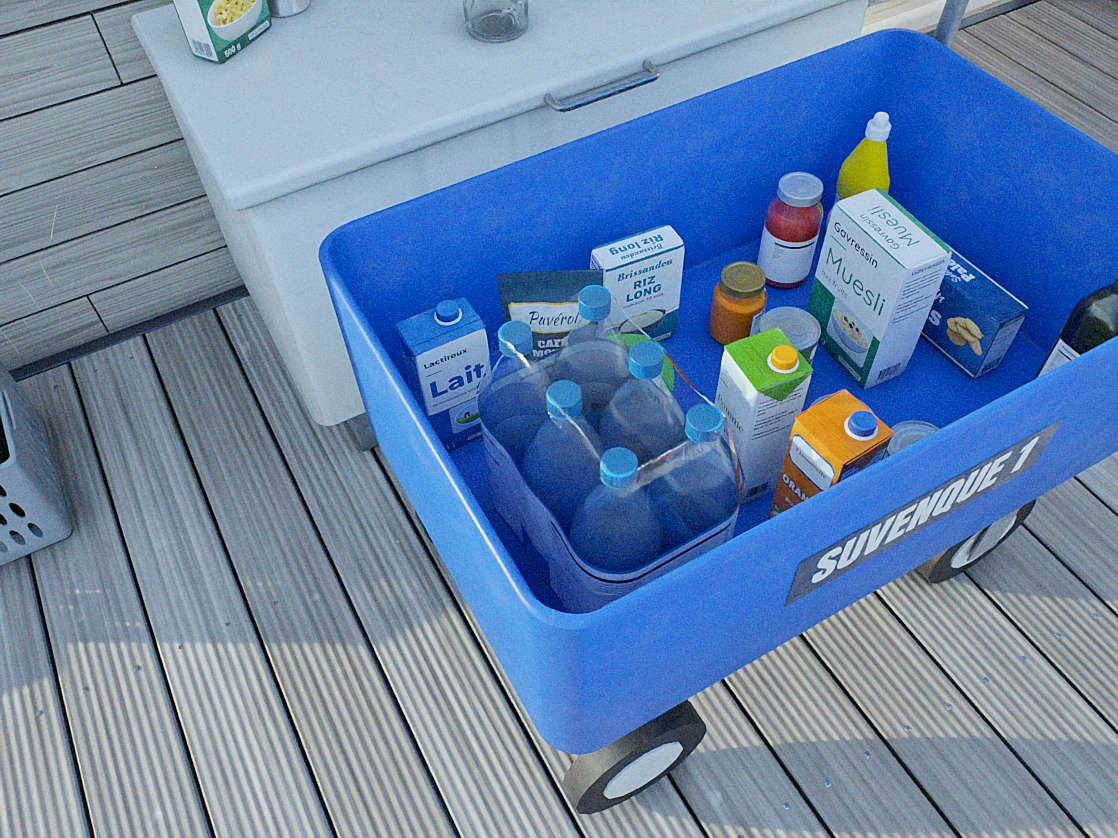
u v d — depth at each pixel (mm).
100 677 1409
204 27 1273
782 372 959
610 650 773
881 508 865
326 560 1521
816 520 802
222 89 1278
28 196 1596
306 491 1608
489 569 812
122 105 1568
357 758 1320
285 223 1220
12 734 1358
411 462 990
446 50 1323
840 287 1187
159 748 1339
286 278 1283
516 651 868
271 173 1158
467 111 1232
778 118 1250
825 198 1432
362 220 1030
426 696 1373
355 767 1312
